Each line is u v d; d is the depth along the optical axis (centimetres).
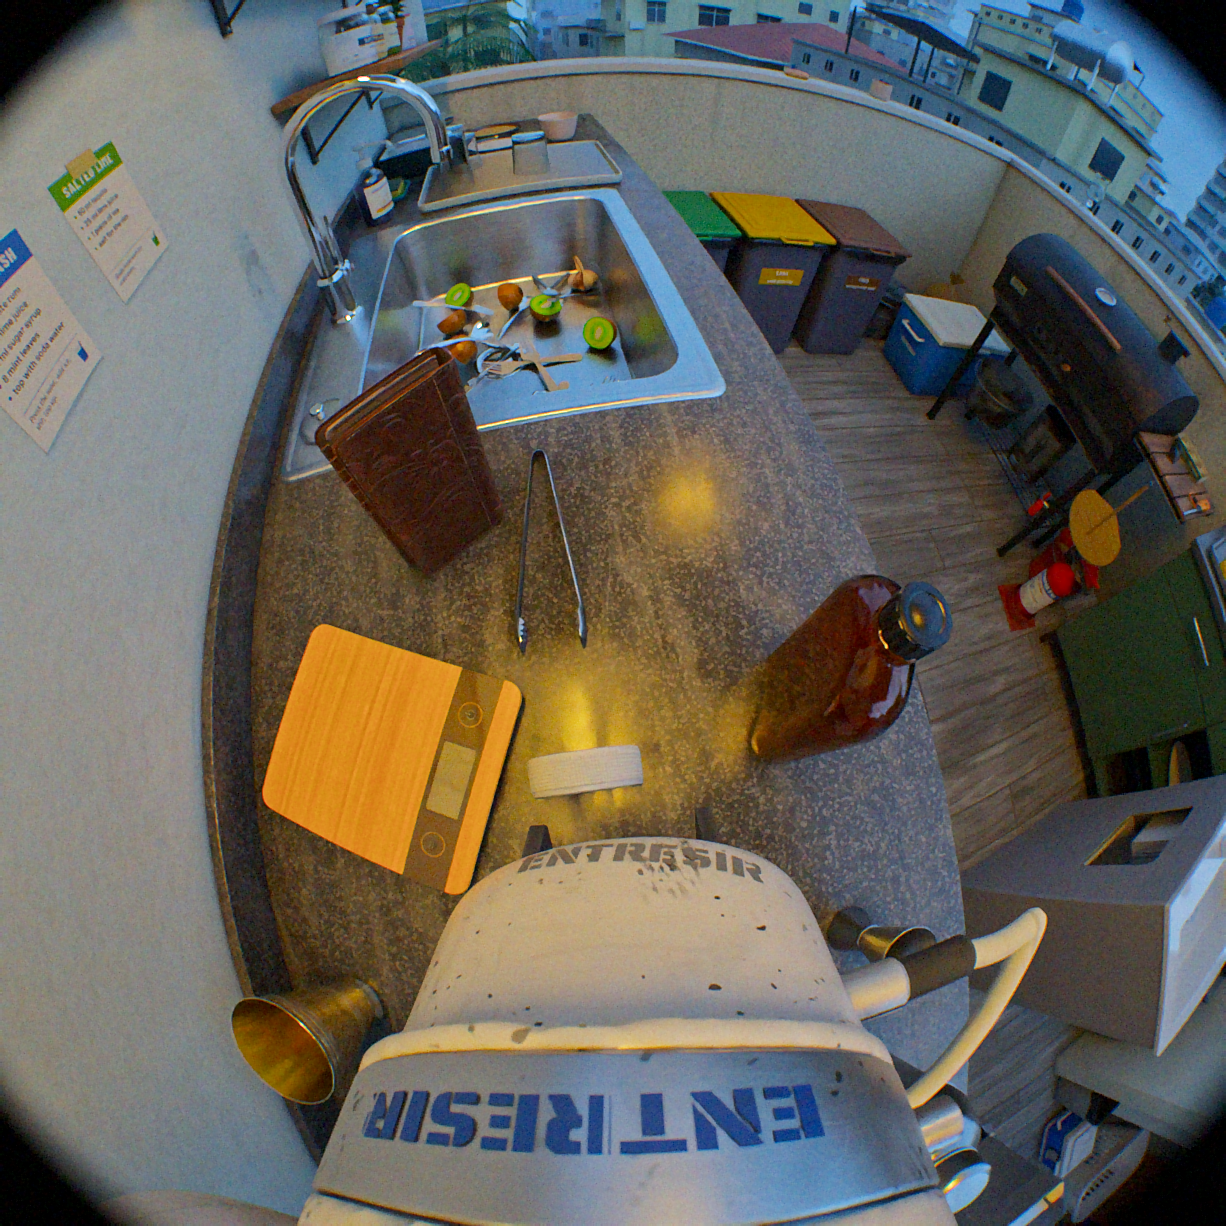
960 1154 8.5
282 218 45.9
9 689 12.3
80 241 13.1
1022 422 163.8
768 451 47.6
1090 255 87.6
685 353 52.4
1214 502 70.7
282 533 44.7
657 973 5.3
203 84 17.1
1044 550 134.8
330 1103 23.3
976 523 149.5
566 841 35.1
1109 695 97.8
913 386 167.4
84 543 20.4
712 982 5.1
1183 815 54.7
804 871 33.9
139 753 23.6
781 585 42.4
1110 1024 34.6
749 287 141.5
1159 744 80.0
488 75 79.3
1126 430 72.4
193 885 24.6
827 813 35.5
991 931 83.8
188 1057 14.3
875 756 37.0
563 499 45.4
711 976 5.2
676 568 43.0
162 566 29.8
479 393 72.6
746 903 6.8
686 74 87.6
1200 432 69.9
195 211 26.6
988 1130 63.7
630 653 40.3
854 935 29.0
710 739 37.8
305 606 41.8
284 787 33.9
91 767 18.3
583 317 79.4
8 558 13.0
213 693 32.8
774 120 103.9
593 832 35.4
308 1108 20.5
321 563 43.4
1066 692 126.1
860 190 130.1
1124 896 45.3
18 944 6.7
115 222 16.0
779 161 120.8
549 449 47.5
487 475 38.5
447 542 40.7
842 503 45.5
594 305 80.7
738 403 49.9
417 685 37.2
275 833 34.2
